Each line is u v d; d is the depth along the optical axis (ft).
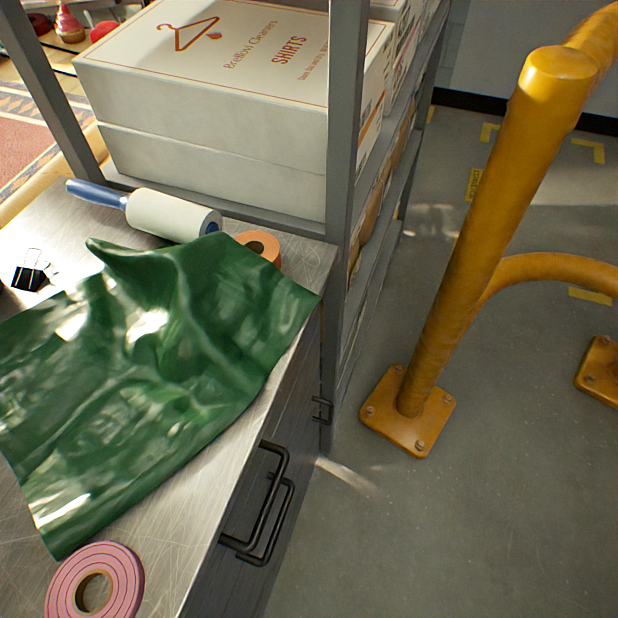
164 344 1.427
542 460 4.245
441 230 6.032
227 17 2.070
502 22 6.549
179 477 1.278
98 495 1.194
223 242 1.615
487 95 7.425
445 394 4.527
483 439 4.366
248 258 1.605
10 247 1.808
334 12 1.186
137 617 1.088
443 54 7.162
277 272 1.625
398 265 5.674
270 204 2.078
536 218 6.156
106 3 4.458
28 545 1.180
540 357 4.890
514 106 1.785
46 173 2.372
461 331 3.059
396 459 4.259
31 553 1.169
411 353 4.929
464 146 7.123
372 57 1.838
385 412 4.419
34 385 1.407
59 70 3.378
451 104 7.729
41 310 1.598
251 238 1.691
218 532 1.217
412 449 4.209
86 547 1.135
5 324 1.553
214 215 1.721
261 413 1.389
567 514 3.970
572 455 4.271
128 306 1.620
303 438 2.770
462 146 7.123
